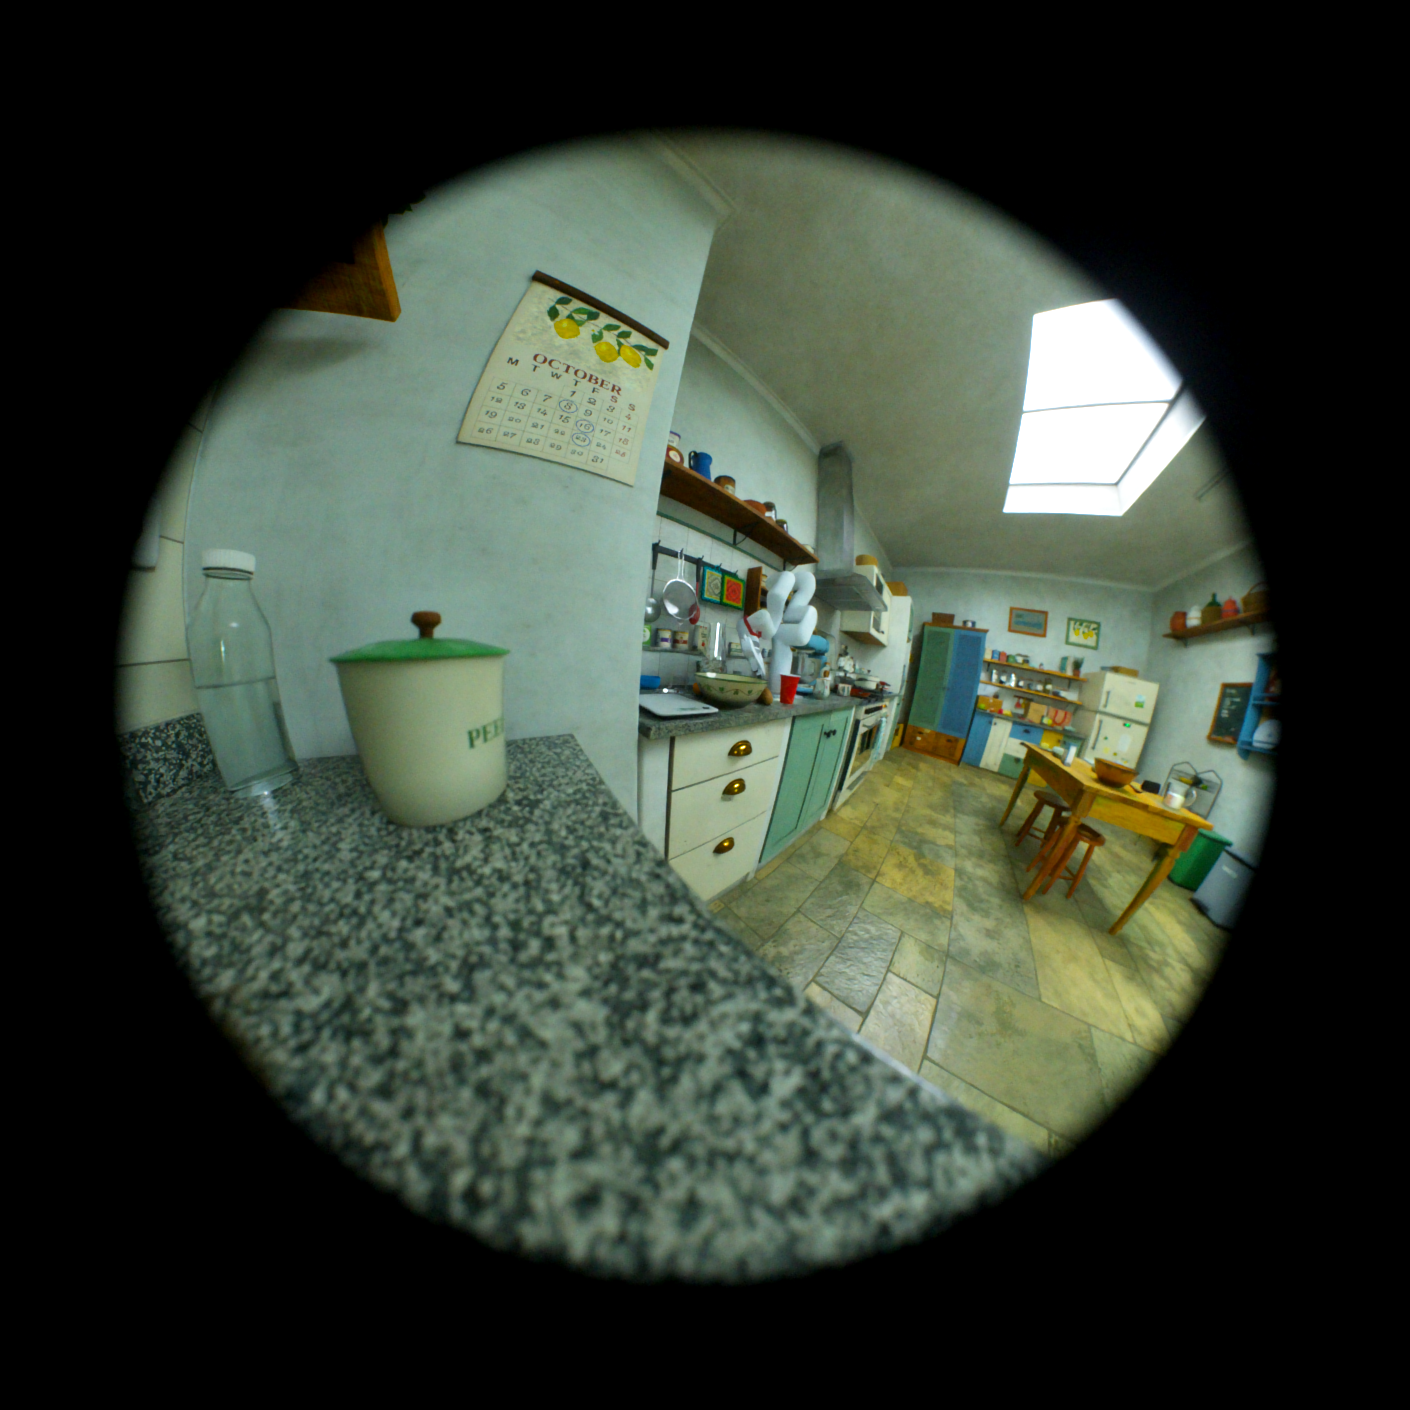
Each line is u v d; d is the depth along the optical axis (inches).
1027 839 39.89
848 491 59.66
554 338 6.17
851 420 42.65
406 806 4.69
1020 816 51.58
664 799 23.63
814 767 46.01
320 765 5.05
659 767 22.37
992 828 49.16
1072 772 22.49
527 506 10.60
